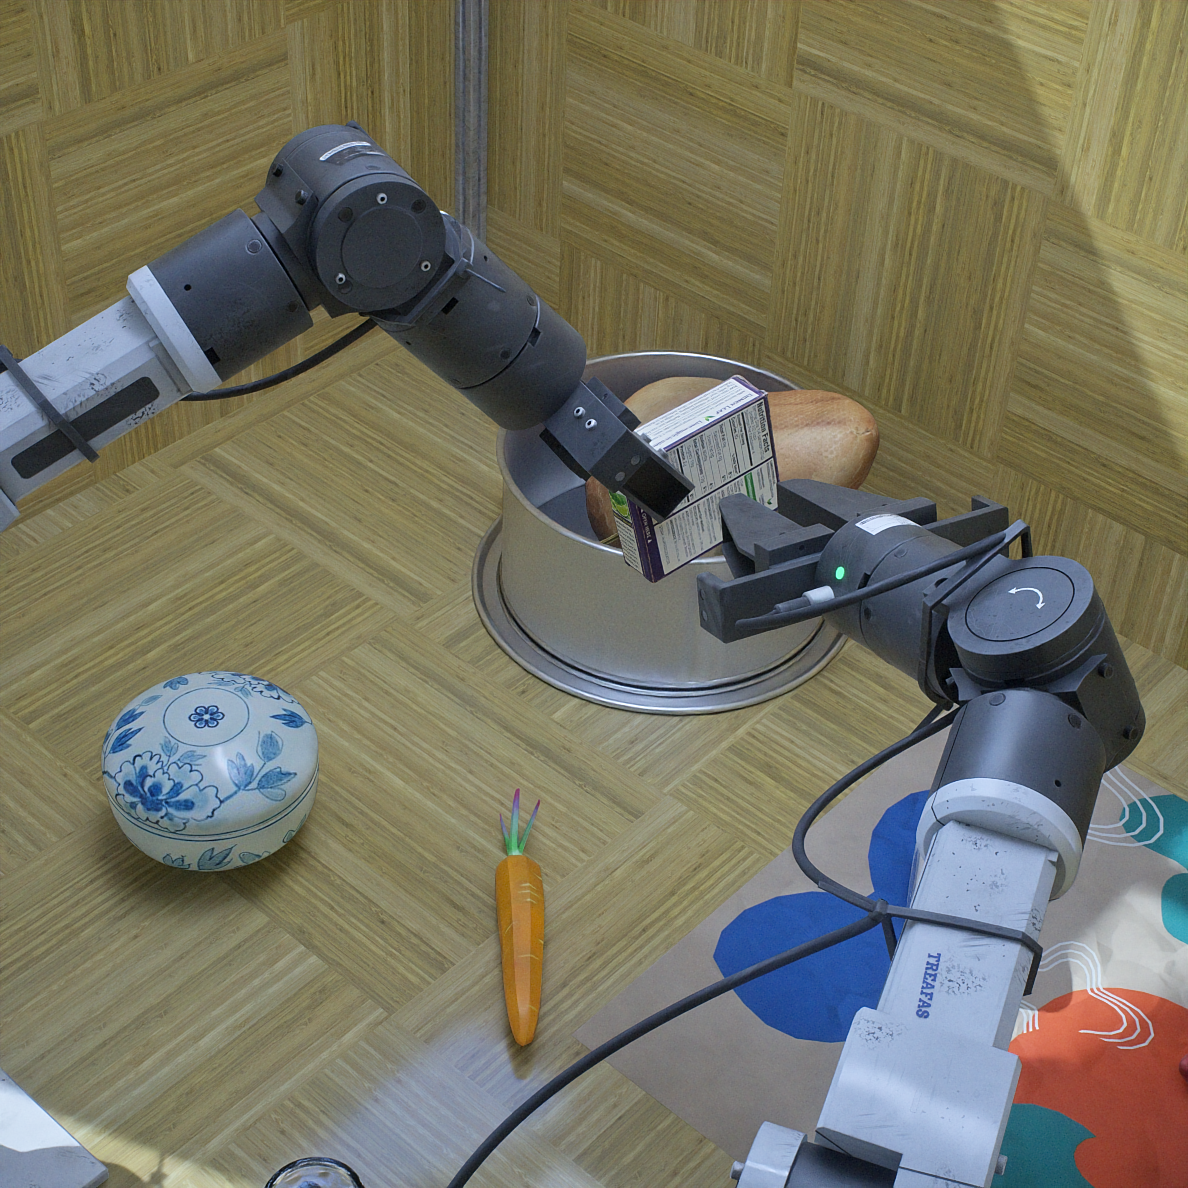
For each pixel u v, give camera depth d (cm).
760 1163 63.5
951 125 139.6
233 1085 116.9
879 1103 64.2
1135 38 127.1
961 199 141.9
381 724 139.9
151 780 122.7
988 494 152.9
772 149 151.5
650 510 98.3
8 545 152.7
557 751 138.7
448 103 169.4
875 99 142.9
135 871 128.9
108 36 139.9
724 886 130.1
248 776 123.1
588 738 139.8
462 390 93.2
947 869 71.0
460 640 146.8
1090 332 139.8
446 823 133.2
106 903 126.8
